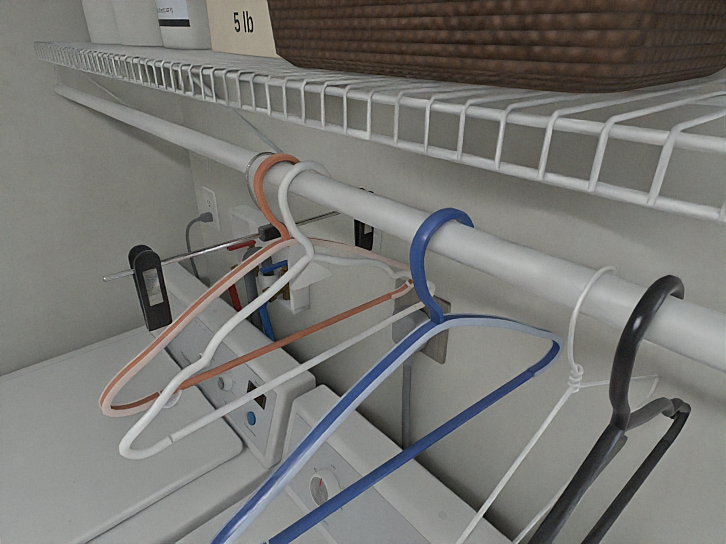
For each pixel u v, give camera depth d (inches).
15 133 42.43
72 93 37.93
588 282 9.69
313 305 41.92
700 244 18.06
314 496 31.10
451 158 10.81
